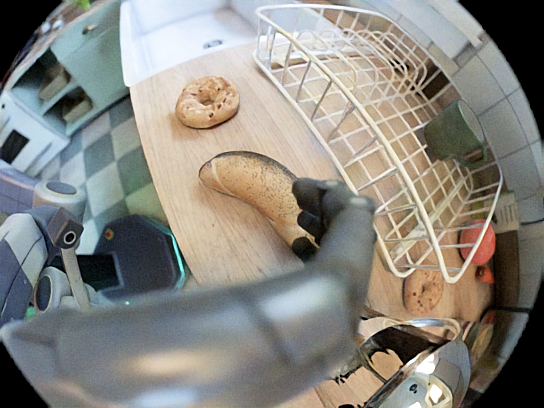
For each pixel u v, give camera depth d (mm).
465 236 226
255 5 490
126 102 1230
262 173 193
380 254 234
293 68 278
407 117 284
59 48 422
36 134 741
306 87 272
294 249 136
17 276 64
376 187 229
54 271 121
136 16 454
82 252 1014
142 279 807
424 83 266
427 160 271
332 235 53
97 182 1107
